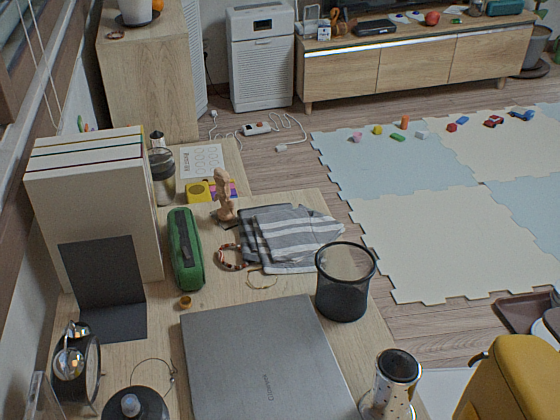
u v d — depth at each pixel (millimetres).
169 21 1727
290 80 2849
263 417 687
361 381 736
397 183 2265
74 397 685
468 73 2737
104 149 833
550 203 2056
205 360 768
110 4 1968
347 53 2615
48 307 966
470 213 2059
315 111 2887
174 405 737
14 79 995
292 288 891
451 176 2265
